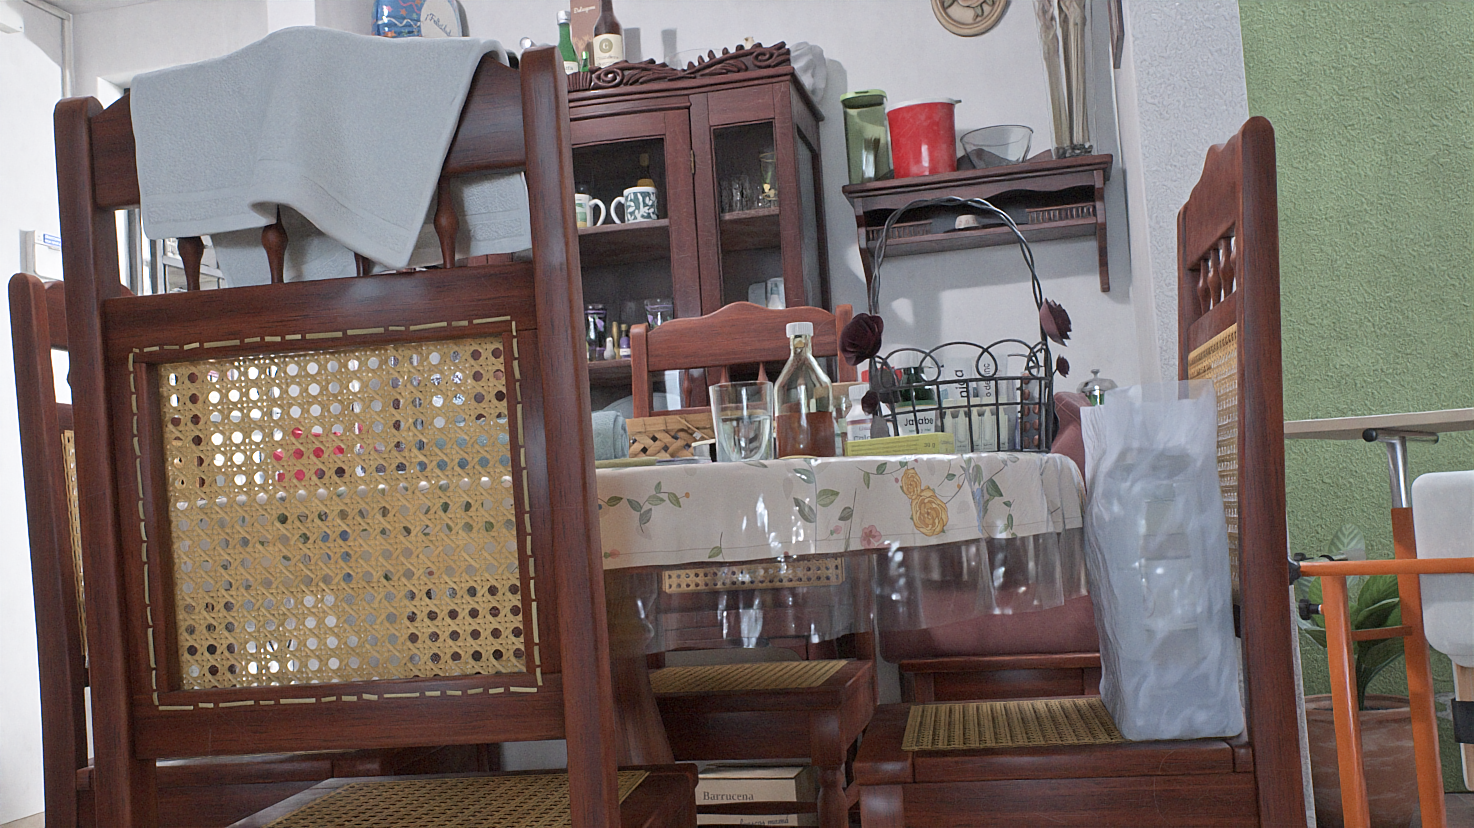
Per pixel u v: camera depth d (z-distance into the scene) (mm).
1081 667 2319
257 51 1074
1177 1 2608
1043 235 3124
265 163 1022
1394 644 2701
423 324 1069
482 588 1087
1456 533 1834
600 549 1078
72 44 3941
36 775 3578
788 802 2413
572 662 1045
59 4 3870
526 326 1060
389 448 1096
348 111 1063
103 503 1092
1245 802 1359
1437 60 3158
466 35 3567
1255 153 1392
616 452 1450
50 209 3798
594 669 1043
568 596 1046
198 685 1116
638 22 3458
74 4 3877
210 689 1101
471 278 1065
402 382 1095
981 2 3246
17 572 3570
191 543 1117
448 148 1060
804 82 3222
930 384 1505
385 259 1045
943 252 3246
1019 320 3196
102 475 1092
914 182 3070
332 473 1103
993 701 1779
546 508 1059
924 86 3280
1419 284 3139
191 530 1117
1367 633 2099
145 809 1107
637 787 1349
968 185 3066
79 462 1095
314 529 1104
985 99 3244
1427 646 2129
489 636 1088
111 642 1091
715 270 2958
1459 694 2024
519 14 3535
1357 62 3198
